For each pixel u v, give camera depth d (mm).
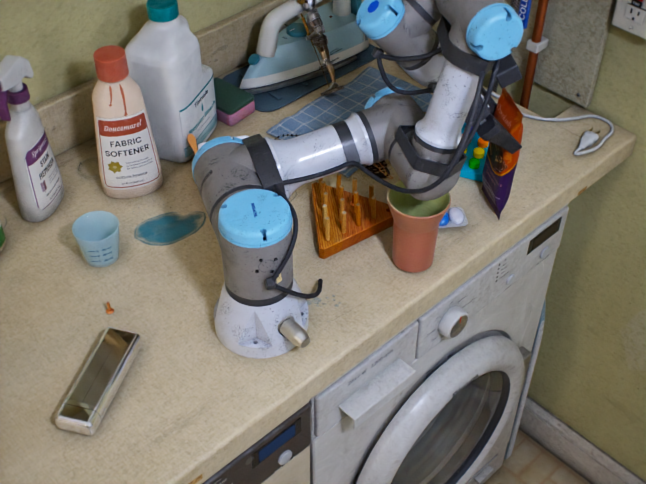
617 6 1430
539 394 2125
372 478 1511
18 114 1312
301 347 1177
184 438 1124
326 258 1350
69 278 1321
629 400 1906
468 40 1048
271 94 1643
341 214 1369
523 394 1972
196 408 1156
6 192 1460
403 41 1145
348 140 1223
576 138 1557
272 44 1604
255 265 1120
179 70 1392
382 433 1503
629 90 1533
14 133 1310
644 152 1572
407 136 1193
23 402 1163
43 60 1433
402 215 1236
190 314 1271
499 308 1599
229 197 1136
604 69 1550
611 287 1786
